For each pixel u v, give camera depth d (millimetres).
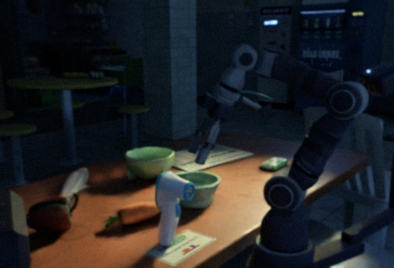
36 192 1169
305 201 1138
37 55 10326
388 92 905
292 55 6707
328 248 862
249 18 7390
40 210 897
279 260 779
